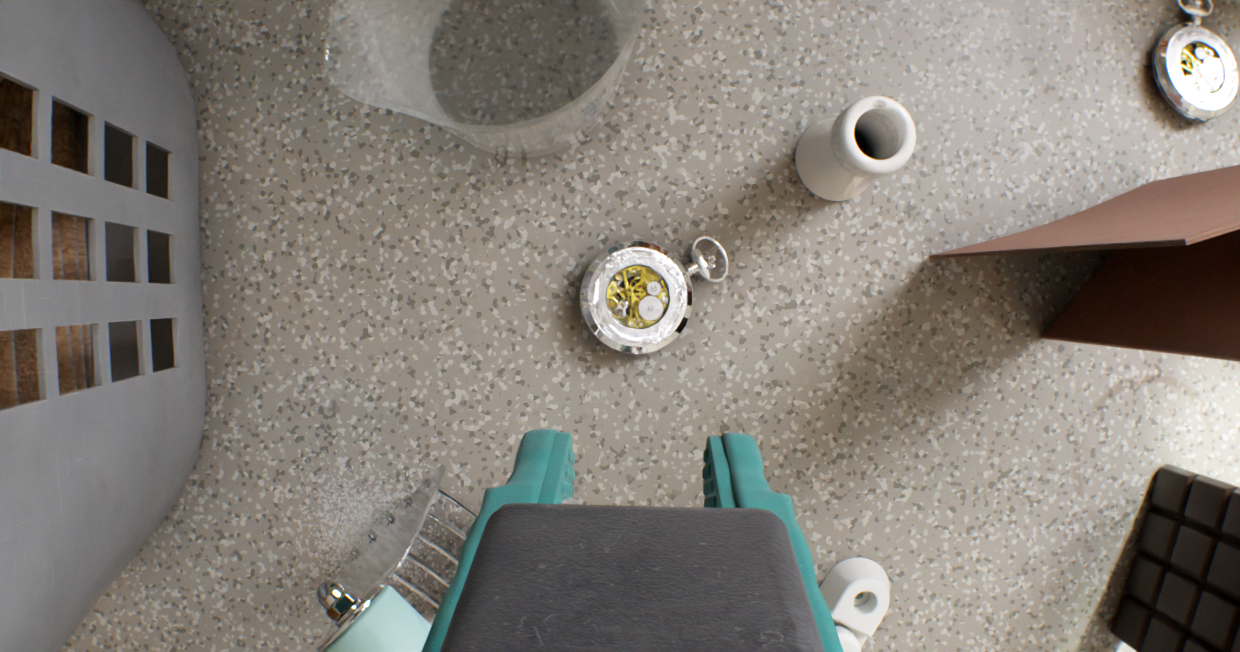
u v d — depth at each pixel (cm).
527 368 39.5
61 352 36.8
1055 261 39.2
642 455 39.8
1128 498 39.9
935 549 40.0
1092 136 38.8
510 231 39.1
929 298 39.3
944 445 39.7
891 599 40.2
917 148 38.8
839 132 32.4
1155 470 39.8
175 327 35.5
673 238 39.1
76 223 37.9
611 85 30.4
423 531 40.0
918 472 39.8
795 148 38.9
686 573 8.2
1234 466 39.8
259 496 39.9
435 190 39.0
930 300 39.3
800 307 39.3
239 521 40.0
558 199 39.0
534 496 17.2
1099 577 40.1
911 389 39.5
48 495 23.1
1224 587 32.6
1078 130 38.8
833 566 40.1
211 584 40.2
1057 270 39.2
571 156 38.9
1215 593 33.4
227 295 39.3
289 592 40.2
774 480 39.8
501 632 7.2
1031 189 38.9
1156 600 37.4
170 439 34.3
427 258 39.2
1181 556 36.1
